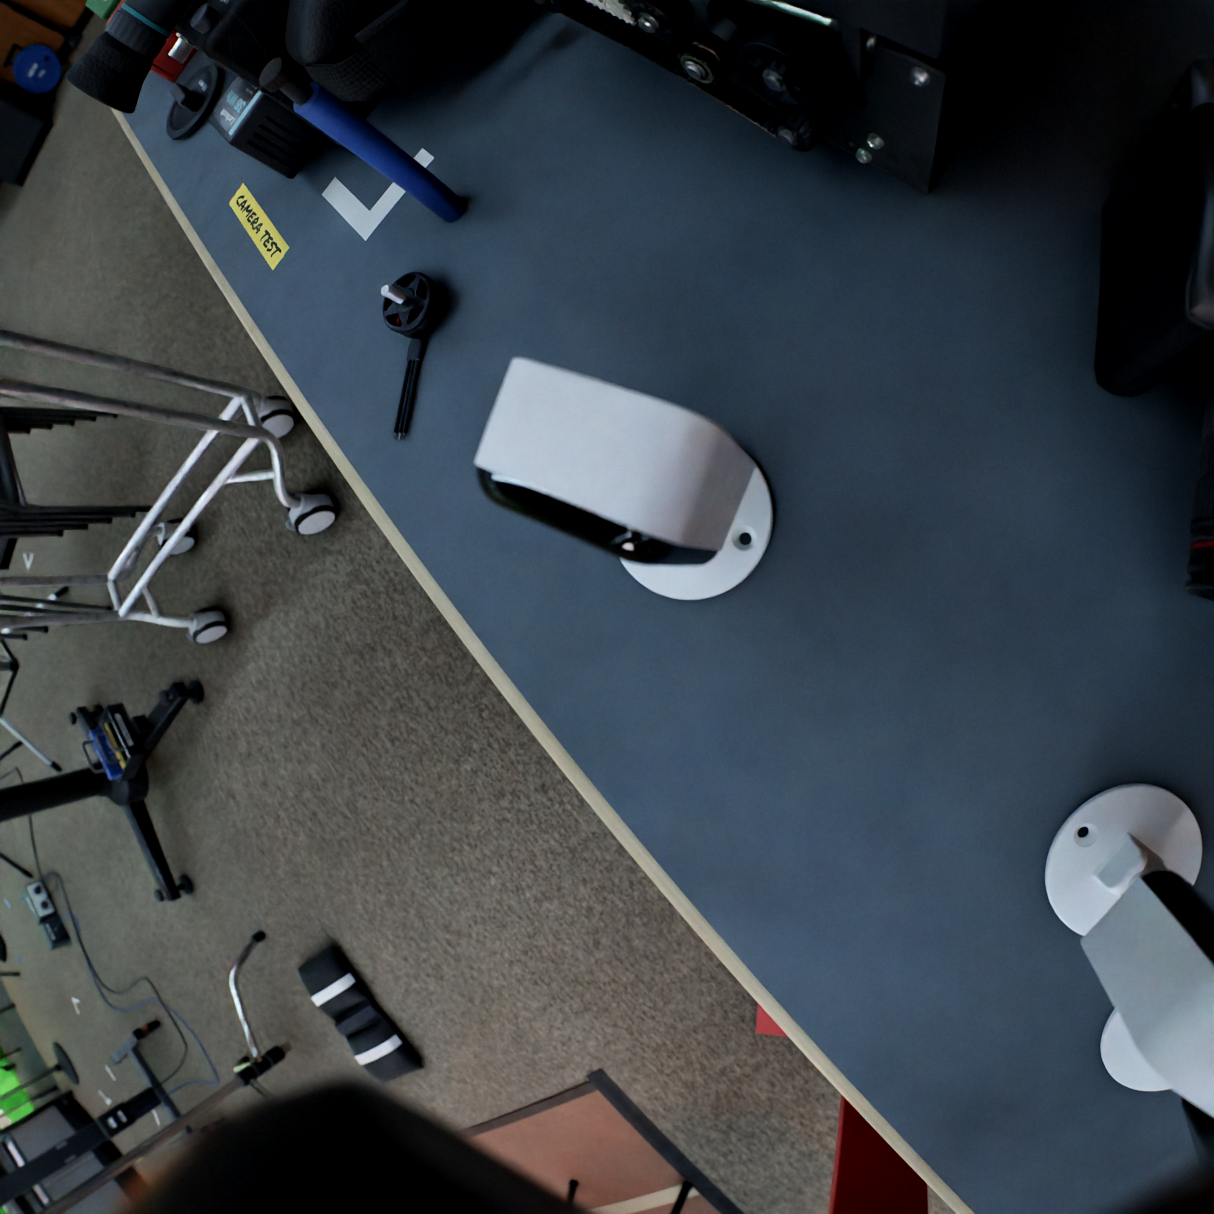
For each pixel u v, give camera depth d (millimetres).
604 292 234
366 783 1454
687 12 158
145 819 1707
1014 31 139
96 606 1813
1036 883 189
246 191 309
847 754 212
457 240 257
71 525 1505
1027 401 184
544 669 252
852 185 198
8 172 2187
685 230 221
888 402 201
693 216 220
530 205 243
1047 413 181
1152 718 173
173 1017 1981
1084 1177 177
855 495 207
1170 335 123
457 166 255
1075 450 179
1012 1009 192
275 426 1426
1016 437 186
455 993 1409
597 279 235
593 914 1258
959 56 126
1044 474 183
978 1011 197
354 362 280
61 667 2067
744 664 224
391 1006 1495
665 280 225
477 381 256
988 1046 195
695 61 171
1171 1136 164
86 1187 934
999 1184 191
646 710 238
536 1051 1337
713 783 230
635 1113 1254
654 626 235
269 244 301
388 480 275
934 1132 202
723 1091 1175
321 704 1492
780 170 206
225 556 1604
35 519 1393
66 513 1467
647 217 226
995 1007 194
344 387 283
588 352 238
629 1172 1267
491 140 249
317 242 288
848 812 213
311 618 1487
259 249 304
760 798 224
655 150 223
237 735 1629
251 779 1620
